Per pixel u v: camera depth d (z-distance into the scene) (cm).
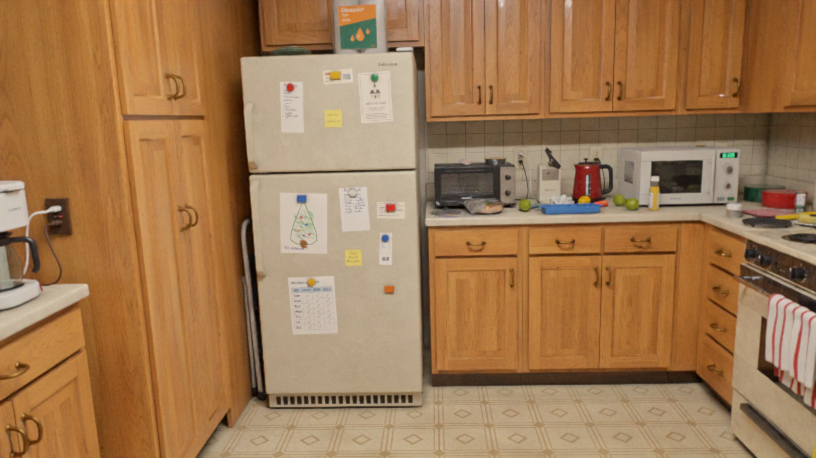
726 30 302.2
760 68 293.5
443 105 312.8
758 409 233.2
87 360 200.1
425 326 369.2
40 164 188.5
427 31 308.3
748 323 239.2
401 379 288.5
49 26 180.7
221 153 275.1
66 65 182.7
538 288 297.6
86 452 188.3
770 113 339.0
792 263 210.7
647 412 285.2
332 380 289.7
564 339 302.1
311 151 269.9
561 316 300.0
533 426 275.3
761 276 228.6
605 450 254.1
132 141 190.0
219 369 261.4
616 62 306.1
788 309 199.4
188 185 233.6
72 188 189.6
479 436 268.1
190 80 236.9
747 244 240.9
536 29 304.5
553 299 298.5
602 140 344.6
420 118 346.4
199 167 244.0
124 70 186.0
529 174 349.5
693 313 299.6
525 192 350.1
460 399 303.7
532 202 336.4
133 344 198.5
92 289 195.5
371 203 273.4
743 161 344.3
